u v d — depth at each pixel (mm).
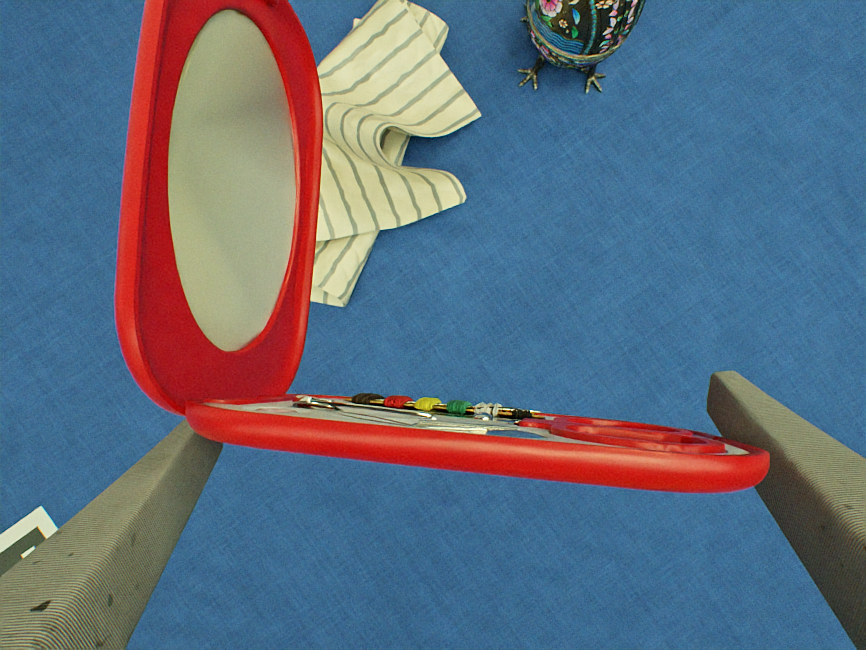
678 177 402
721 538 394
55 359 388
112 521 80
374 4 402
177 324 91
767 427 84
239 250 111
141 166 79
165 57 86
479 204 398
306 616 386
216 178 102
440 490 391
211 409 76
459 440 68
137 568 81
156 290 86
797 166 404
